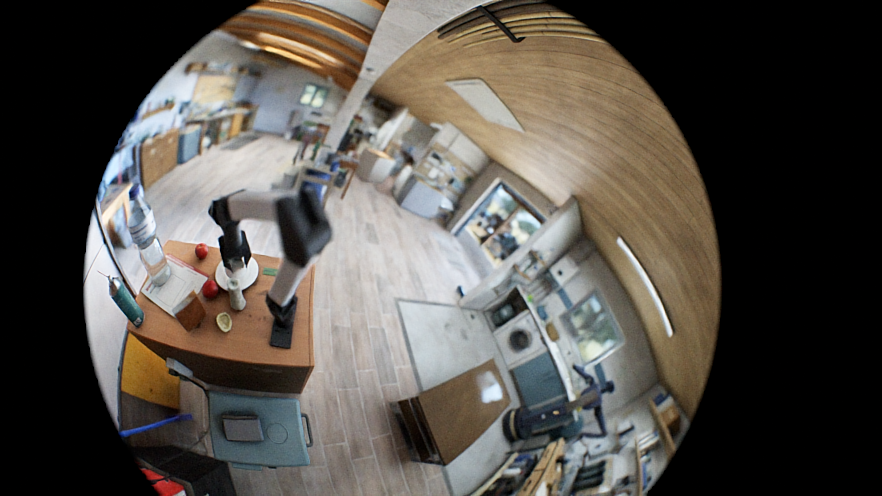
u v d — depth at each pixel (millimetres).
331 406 1158
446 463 863
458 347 2337
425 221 4582
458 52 510
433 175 4042
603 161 506
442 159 3699
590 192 999
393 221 3578
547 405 1843
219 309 399
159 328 200
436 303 2665
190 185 1203
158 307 218
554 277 2447
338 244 2309
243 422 362
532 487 605
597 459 555
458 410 1211
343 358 1471
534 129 985
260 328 465
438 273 3237
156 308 210
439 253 3788
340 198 3064
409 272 2773
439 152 3564
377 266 2461
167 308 247
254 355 407
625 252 870
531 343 2367
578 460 810
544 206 2780
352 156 2852
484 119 1636
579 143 608
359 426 1158
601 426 765
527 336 2441
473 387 1441
